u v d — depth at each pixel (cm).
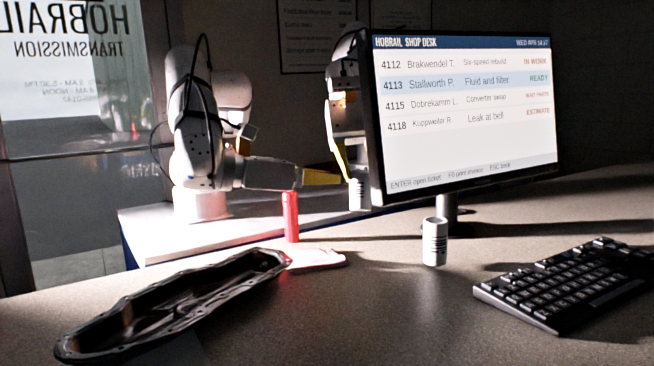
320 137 267.3
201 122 72.3
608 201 115.7
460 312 64.0
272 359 55.0
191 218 112.2
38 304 72.9
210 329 62.7
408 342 57.2
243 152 79.2
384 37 75.6
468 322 61.3
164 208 127.4
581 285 66.8
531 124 94.3
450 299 68.0
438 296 69.1
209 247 96.0
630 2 297.3
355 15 263.8
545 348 54.6
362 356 54.8
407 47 78.0
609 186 130.9
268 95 246.7
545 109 96.3
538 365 51.5
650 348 53.6
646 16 290.1
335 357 54.8
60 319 67.6
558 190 129.1
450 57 82.8
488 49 87.5
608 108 319.3
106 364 53.5
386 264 82.2
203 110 73.4
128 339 60.5
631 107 305.9
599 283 67.4
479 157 87.3
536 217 105.4
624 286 66.5
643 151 303.3
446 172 83.3
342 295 70.9
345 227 104.8
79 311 69.8
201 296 72.6
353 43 102.4
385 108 76.2
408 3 280.6
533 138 94.8
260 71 242.1
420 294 70.0
